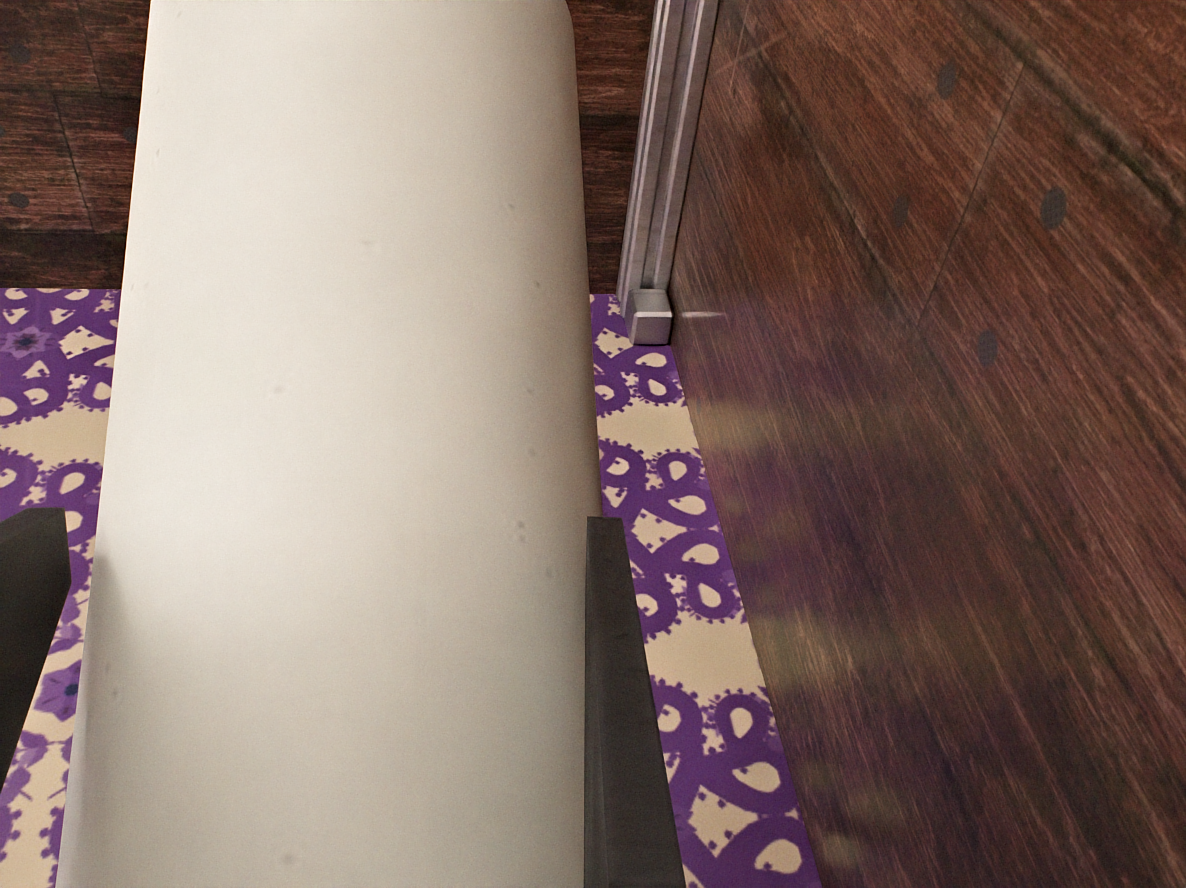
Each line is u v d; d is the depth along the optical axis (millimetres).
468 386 127
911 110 221
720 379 371
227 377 122
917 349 219
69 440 373
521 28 153
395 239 129
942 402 209
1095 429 161
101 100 382
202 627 113
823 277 271
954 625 205
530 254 141
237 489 117
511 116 146
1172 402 144
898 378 228
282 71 135
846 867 263
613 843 62
